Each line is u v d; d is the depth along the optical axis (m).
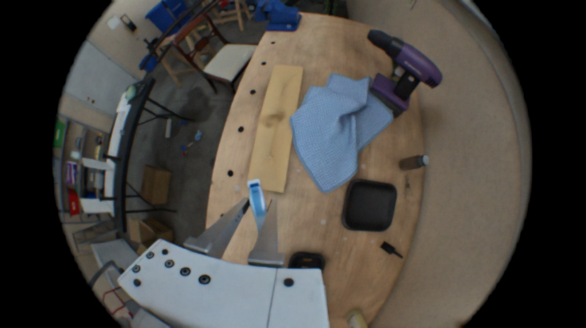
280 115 0.363
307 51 0.418
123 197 0.537
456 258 0.128
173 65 1.570
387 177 0.347
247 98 0.396
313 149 0.364
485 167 0.117
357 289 0.298
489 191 0.096
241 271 0.068
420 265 0.234
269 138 0.355
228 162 0.370
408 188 0.338
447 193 0.232
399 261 0.303
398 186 0.341
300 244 0.332
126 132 0.583
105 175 0.534
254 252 0.089
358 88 0.375
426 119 0.350
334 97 0.345
